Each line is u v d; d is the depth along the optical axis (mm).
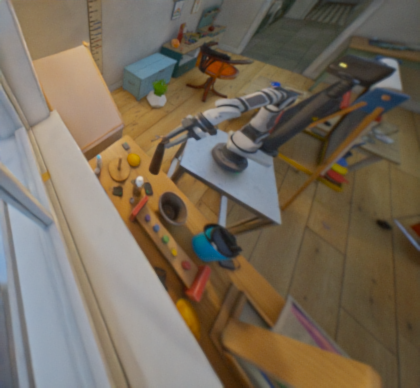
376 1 1976
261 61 3128
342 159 1084
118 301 406
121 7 1806
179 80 2701
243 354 373
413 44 1897
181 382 326
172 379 329
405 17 1878
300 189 1113
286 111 1366
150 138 1825
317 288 968
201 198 1350
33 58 1495
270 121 653
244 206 792
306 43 3727
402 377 758
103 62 2092
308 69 2637
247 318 475
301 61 3087
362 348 816
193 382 326
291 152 1200
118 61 2266
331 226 1188
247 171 891
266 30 4473
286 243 1124
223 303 506
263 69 2900
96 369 295
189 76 2787
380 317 885
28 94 749
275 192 807
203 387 322
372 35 2085
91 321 357
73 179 641
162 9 2259
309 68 2625
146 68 2232
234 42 3357
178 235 641
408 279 986
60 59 1050
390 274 1003
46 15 1368
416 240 1119
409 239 1123
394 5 1904
